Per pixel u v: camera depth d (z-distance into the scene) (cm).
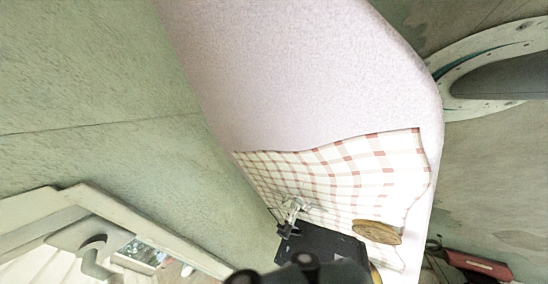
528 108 48.2
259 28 10.9
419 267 22.4
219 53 14.2
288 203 23.1
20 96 14.0
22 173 13.4
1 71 13.5
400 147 11.4
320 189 21.3
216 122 23.7
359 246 24.9
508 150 57.4
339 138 13.8
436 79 47.8
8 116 13.3
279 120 16.2
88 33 18.9
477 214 81.1
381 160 13.0
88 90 18.0
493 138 57.3
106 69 19.8
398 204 15.6
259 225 42.4
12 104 13.6
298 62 11.1
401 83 8.9
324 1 8.2
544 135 50.4
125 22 22.7
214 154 33.0
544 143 51.6
